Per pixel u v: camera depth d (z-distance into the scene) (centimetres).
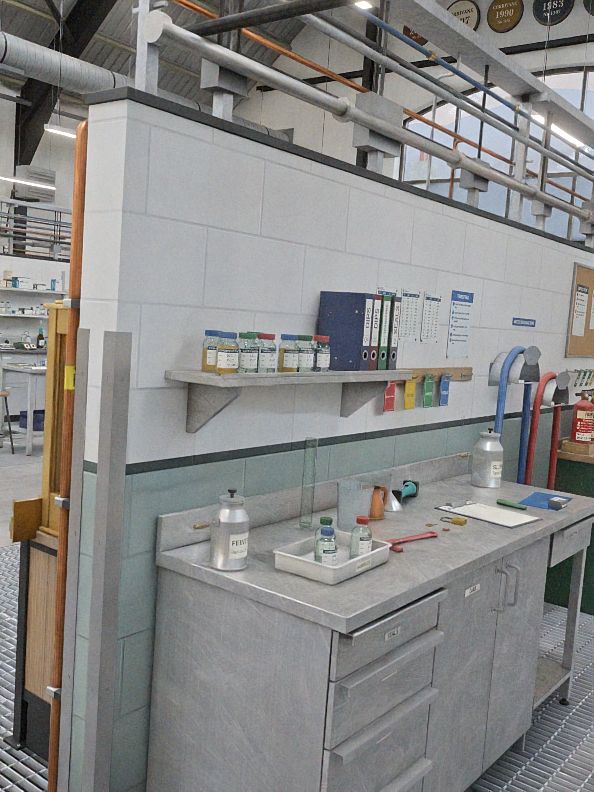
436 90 312.2
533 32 1358.9
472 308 356.8
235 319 233.5
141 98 196.1
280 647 192.8
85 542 209.5
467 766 252.0
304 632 188.1
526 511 298.1
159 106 200.9
